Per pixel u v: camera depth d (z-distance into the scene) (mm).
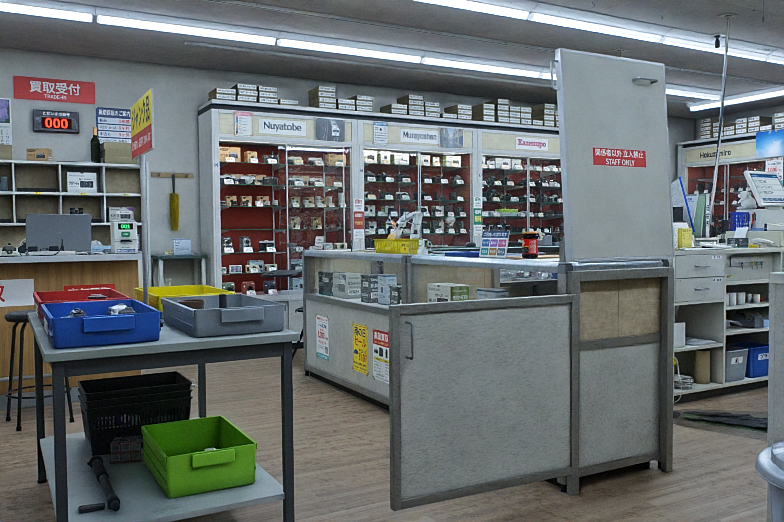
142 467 2637
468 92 7633
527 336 2677
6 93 5677
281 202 6781
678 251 4243
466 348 2556
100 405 2765
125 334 2136
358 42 5550
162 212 6288
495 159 7590
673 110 8899
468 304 2542
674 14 4924
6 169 5686
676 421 3917
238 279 6605
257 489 2401
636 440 3060
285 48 5746
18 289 4326
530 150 7678
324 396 4584
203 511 2235
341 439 3630
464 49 5825
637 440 3063
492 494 2855
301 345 6492
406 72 6649
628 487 2920
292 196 6832
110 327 2099
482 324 2584
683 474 3069
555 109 8412
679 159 9283
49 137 5836
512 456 2665
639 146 3002
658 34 5275
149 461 2555
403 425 2451
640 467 3164
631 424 3042
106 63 6026
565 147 2801
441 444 2523
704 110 8918
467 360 2560
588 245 2839
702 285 4357
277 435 3711
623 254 2929
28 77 5744
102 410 2768
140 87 6164
